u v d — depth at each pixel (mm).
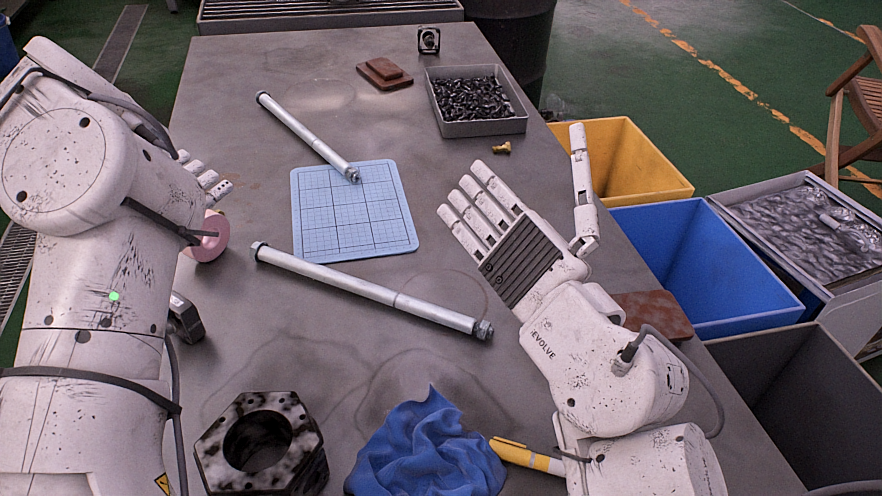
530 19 2202
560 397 418
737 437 587
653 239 1492
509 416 597
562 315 428
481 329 657
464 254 784
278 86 1141
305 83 1155
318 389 614
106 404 303
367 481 505
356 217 831
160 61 3120
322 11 1467
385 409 598
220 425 504
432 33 1274
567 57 3342
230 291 717
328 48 1288
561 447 431
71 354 306
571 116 2808
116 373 316
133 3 3765
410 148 983
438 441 568
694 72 3244
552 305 435
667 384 409
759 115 2881
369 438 573
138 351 329
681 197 1467
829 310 1221
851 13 4091
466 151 982
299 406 521
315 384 619
